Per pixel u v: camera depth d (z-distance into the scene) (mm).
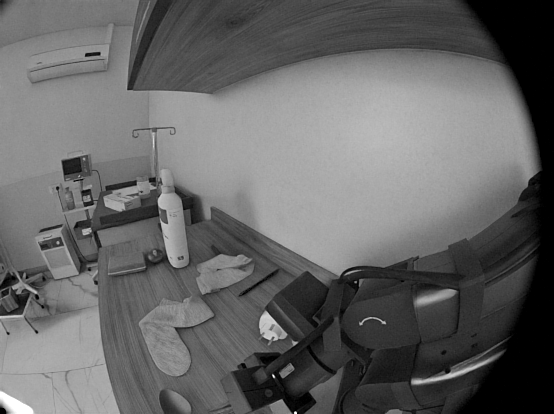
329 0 99
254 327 301
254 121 478
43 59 658
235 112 536
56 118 1093
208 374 204
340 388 142
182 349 244
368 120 240
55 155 1201
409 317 70
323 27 160
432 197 172
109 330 252
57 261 1256
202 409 142
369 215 277
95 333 861
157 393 157
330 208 348
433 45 79
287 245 472
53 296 1030
